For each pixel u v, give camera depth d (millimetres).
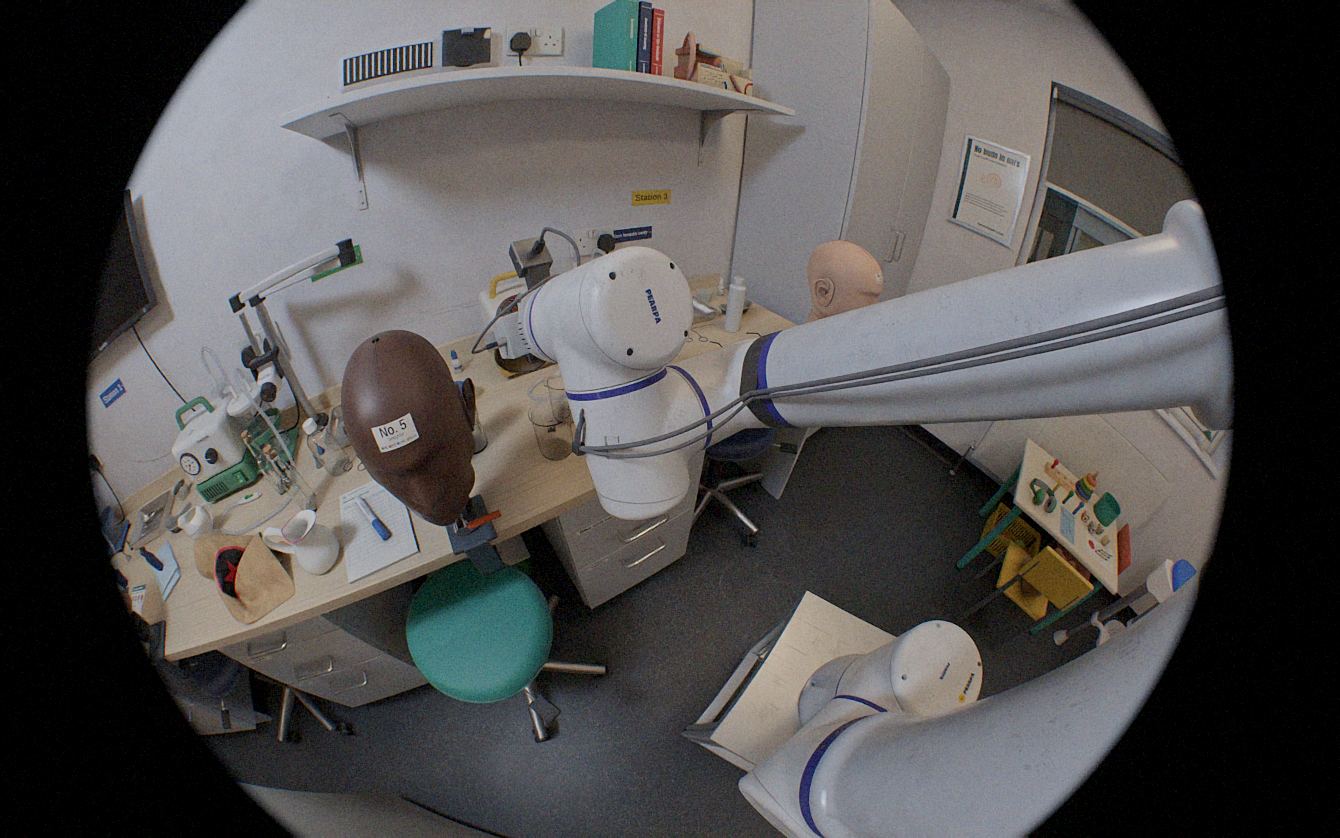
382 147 535
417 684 703
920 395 196
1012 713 77
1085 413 110
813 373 268
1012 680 678
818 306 825
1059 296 106
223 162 267
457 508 370
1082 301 93
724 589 1186
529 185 816
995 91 729
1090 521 706
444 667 505
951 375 172
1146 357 62
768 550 1313
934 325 179
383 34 357
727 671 943
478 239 819
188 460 327
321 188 490
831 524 1401
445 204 714
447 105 549
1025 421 1157
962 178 1094
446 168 663
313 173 456
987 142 899
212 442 377
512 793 561
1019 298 129
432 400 311
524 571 1148
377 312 742
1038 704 65
